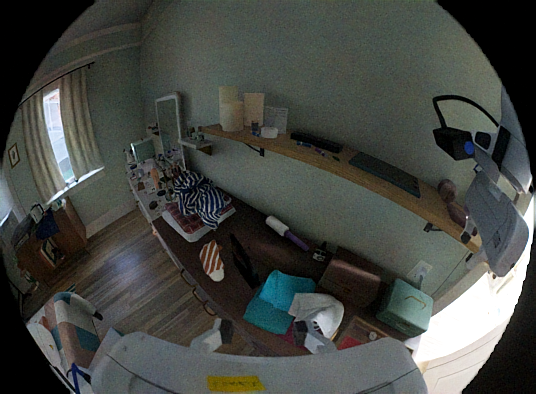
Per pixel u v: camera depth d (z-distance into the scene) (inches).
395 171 13.77
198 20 20.23
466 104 6.11
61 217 36.19
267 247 28.44
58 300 16.20
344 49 12.68
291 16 12.89
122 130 60.43
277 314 19.19
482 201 4.08
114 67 38.06
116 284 47.24
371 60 11.62
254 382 2.30
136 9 17.75
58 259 37.64
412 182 12.32
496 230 2.36
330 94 17.30
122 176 71.20
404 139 14.06
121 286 47.32
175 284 53.51
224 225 31.96
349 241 25.79
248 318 18.13
